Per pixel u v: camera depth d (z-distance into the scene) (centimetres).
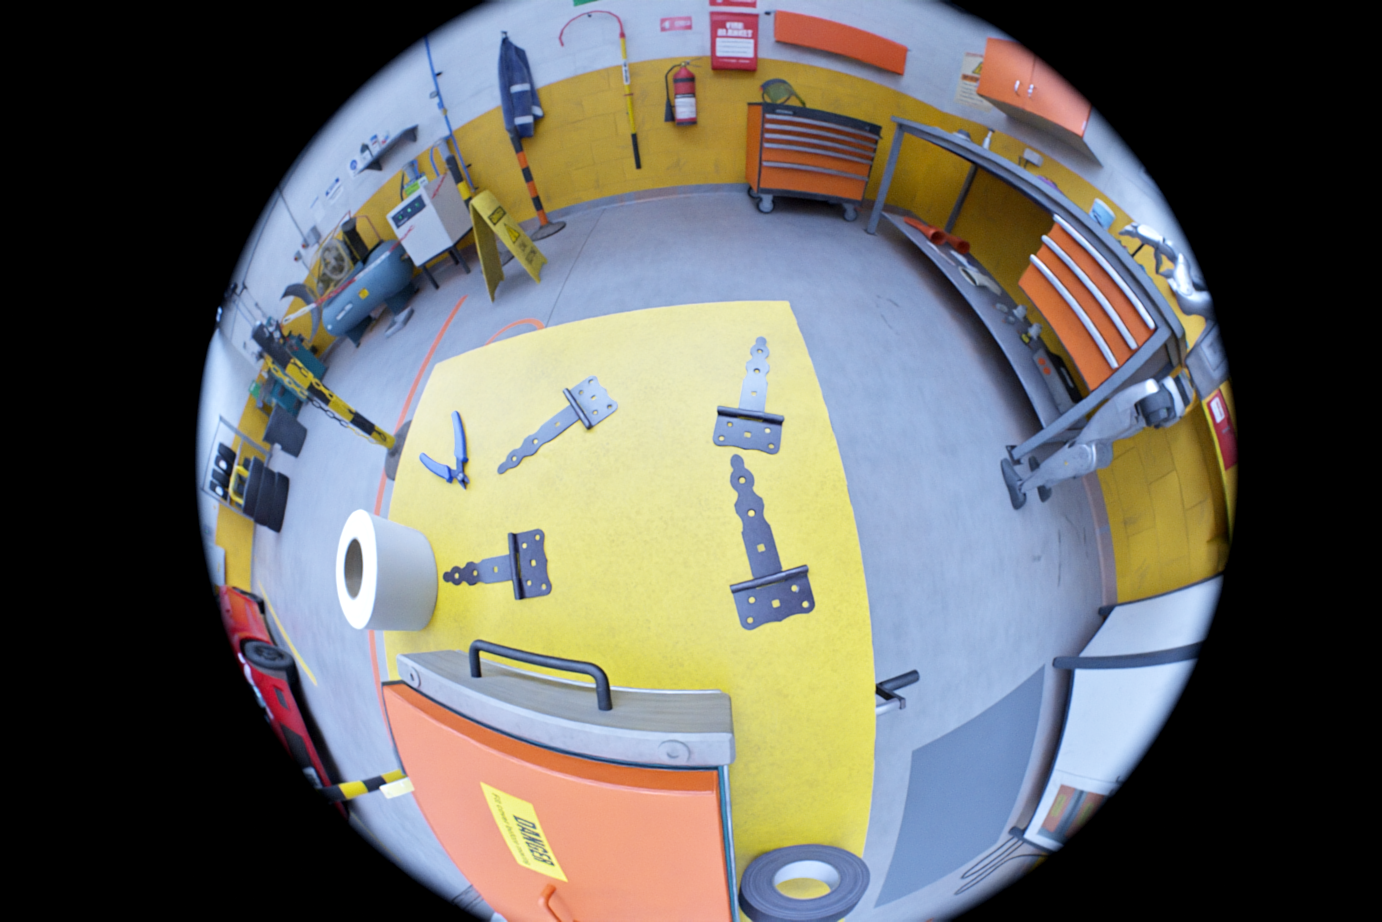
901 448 82.2
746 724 21.4
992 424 86.3
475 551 27.9
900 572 67.8
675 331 40.3
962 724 45.4
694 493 30.9
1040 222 57.6
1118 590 39.9
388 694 9.4
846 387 91.0
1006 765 30.2
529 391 36.8
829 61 53.3
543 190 136.2
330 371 131.6
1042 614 55.5
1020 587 61.4
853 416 86.6
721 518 29.9
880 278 120.4
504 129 75.4
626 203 165.5
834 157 104.4
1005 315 89.7
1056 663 43.5
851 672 23.1
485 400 36.7
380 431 69.5
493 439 33.9
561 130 94.6
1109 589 46.4
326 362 146.8
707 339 39.5
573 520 29.7
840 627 25.2
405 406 94.5
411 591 20.9
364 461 83.0
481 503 30.3
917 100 62.8
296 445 82.6
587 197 153.4
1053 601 56.4
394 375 105.5
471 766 8.5
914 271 127.7
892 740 47.8
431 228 95.1
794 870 9.0
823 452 32.6
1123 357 23.8
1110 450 38.1
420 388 98.3
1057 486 74.7
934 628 60.6
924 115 73.5
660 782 11.0
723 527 29.5
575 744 13.0
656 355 38.5
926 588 65.4
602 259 127.1
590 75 58.9
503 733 12.7
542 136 93.9
